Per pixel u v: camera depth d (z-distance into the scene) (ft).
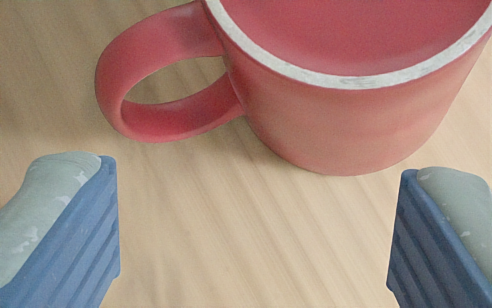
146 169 0.899
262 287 0.853
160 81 0.923
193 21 0.630
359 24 0.580
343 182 0.871
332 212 0.864
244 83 0.674
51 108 0.930
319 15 0.585
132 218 0.887
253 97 0.693
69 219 0.335
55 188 0.354
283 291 0.849
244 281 0.857
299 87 0.576
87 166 0.376
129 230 0.884
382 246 0.849
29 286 0.294
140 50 0.630
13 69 0.947
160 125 0.816
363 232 0.855
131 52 0.633
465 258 0.316
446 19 0.573
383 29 0.577
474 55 0.595
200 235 0.874
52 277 0.313
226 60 0.677
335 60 0.574
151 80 0.924
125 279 0.871
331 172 0.850
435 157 0.866
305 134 0.711
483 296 0.293
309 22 0.585
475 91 0.879
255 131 0.865
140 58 0.631
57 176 0.364
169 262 0.871
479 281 0.301
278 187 0.877
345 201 0.865
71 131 0.920
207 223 0.876
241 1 0.594
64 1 0.962
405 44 0.572
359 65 0.570
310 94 0.584
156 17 0.635
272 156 0.887
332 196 0.868
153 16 0.637
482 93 0.878
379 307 0.835
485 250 0.317
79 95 0.930
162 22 0.630
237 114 0.831
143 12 0.947
